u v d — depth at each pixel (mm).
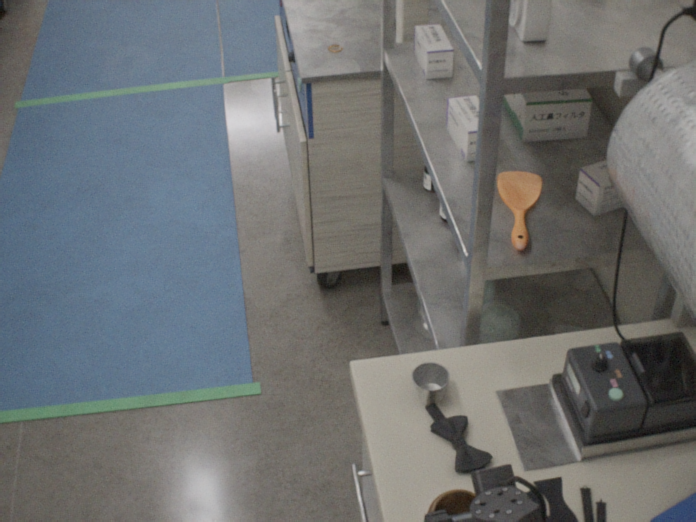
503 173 1770
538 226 1679
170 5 4615
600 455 1436
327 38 2545
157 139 3643
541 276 2148
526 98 1842
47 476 2401
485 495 954
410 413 1519
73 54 4240
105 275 3020
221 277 3001
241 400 2603
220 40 4295
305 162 2569
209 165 3492
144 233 3185
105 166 3508
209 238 3156
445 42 2082
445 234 2273
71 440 2496
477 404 1530
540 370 1585
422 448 1463
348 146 2550
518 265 1602
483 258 1576
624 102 1873
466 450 1439
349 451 2458
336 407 2577
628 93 1308
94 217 3262
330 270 2829
